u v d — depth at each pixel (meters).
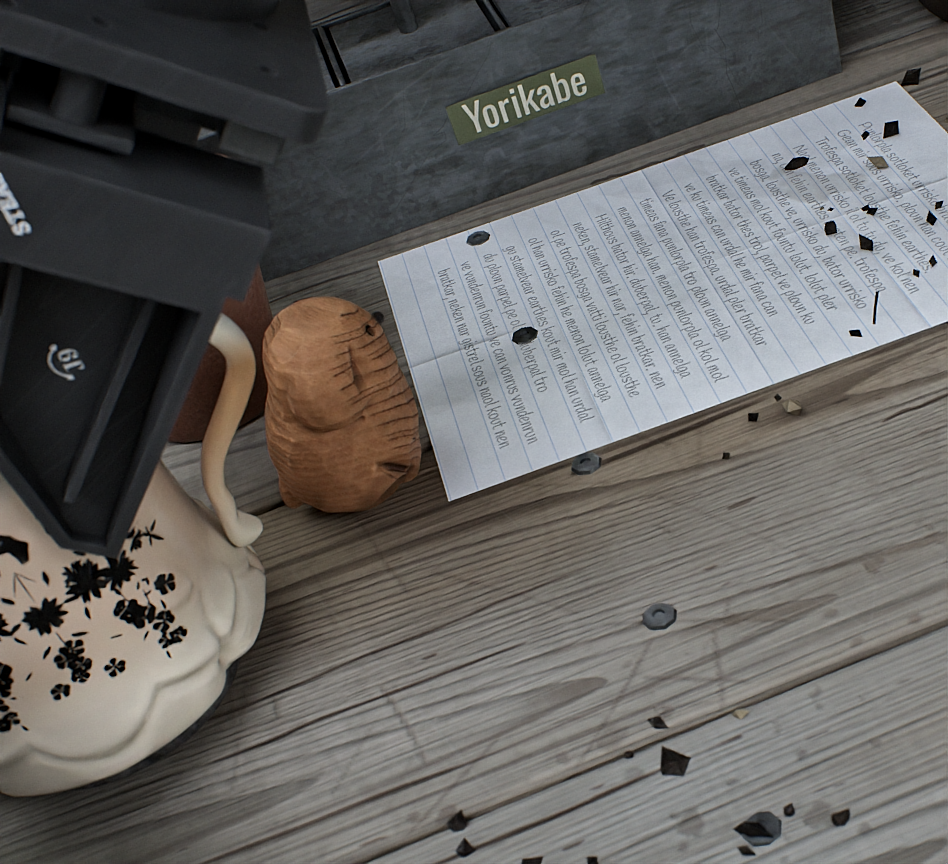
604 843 0.309
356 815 0.328
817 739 0.317
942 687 0.320
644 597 0.358
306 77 0.259
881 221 0.450
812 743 0.316
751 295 0.437
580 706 0.337
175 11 0.256
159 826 0.338
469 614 0.366
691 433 0.398
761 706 0.326
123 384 0.282
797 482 0.375
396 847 0.323
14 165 0.238
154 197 0.247
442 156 0.494
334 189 0.489
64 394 0.287
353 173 0.488
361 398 0.375
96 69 0.236
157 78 0.239
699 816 0.309
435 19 0.496
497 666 0.351
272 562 0.396
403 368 0.448
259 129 0.248
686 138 0.511
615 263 0.464
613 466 0.395
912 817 0.298
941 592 0.339
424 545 0.388
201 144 0.467
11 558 0.305
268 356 0.379
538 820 0.317
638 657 0.344
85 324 0.280
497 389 0.430
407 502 0.402
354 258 0.500
